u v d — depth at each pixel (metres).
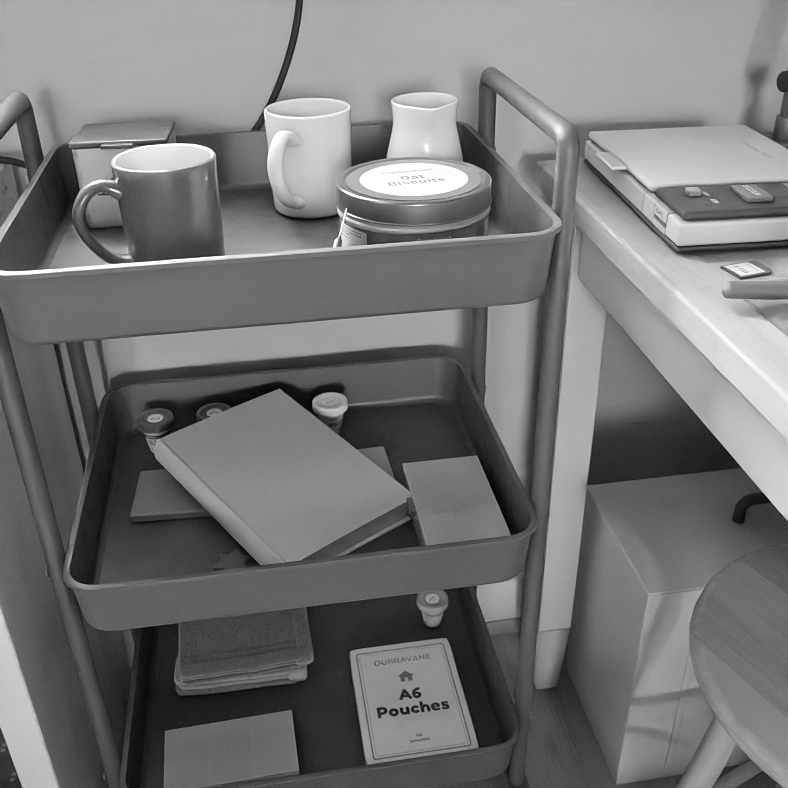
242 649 1.072
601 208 0.815
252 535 0.835
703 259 0.707
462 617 1.168
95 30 0.892
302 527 0.845
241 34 0.916
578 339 0.984
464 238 0.642
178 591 0.762
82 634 0.825
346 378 1.071
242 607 0.785
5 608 0.763
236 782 0.930
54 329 0.630
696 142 0.867
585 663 1.215
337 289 0.648
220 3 0.898
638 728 1.088
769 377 0.545
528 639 0.919
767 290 0.620
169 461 0.928
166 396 1.045
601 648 1.145
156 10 0.892
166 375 1.095
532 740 1.199
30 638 0.826
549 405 0.777
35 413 0.919
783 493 0.593
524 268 0.663
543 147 1.027
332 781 0.919
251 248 0.785
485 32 0.953
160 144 0.724
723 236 0.707
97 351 1.065
